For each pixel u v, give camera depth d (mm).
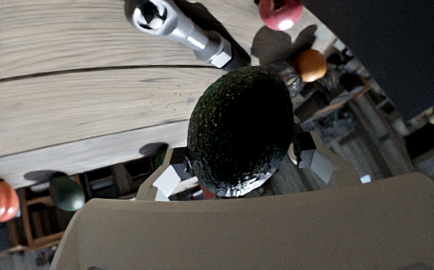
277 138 97
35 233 1935
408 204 51
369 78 889
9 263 1536
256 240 63
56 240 1700
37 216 2001
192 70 266
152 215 82
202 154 103
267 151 96
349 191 66
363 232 52
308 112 739
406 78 136
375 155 2398
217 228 71
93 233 80
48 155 265
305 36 305
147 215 82
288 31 273
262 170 100
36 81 150
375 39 152
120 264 66
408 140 1356
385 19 137
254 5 200
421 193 51
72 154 302
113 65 191
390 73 148
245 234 66
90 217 88
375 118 2323
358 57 173
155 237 73
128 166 2906
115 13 140
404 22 122
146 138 392
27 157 237
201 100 112
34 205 1813
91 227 83
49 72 154
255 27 237
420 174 57
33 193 2076
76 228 82
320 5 190
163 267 63
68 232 79
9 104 148
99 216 87
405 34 125
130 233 77
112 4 131
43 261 1805
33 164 260
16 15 91
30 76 142
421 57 118
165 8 131
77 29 133
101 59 176
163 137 428
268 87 102
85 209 92
